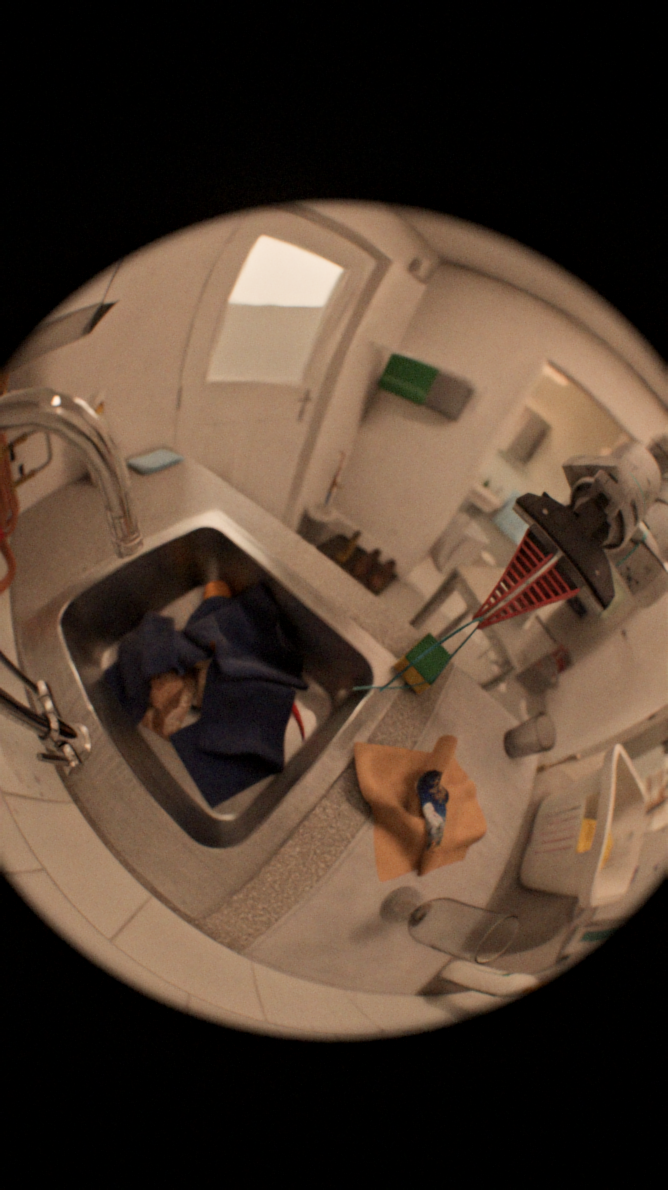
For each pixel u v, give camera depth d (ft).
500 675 2.211
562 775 1.325
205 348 1.673
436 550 7.829
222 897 0.531
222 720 1.420
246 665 1.485
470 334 2.350
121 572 1.217
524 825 1.023
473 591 2.409
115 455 0.310
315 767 0.994
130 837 0.541
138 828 0.582
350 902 0.652
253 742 1.370
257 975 0.239
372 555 6.182
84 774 0.590
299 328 2.211
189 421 2.452
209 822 0.973
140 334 0.817
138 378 1.262
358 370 3.433
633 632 3.648
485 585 2.583
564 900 0.553
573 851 0.555
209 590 1.755
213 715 1.396
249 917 0.508
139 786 0.689
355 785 1.000
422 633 5.943
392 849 0.841
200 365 1.852
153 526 1.441
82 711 0.728
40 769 0.405
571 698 5.210
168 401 1.783
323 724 1.660
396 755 1.106
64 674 0.758
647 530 0.565
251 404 2.982
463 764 1.195
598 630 5.794
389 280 1.546
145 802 0.662
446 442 4.216
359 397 4.143
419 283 1.705
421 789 0.934
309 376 3.228
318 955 0.428
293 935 0.490
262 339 2.074
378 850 0.832
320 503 6.051
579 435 3.955
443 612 6.664
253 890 0.601
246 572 1.661
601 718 3.838
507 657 2.120
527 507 0.717
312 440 4.439
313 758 1.084
